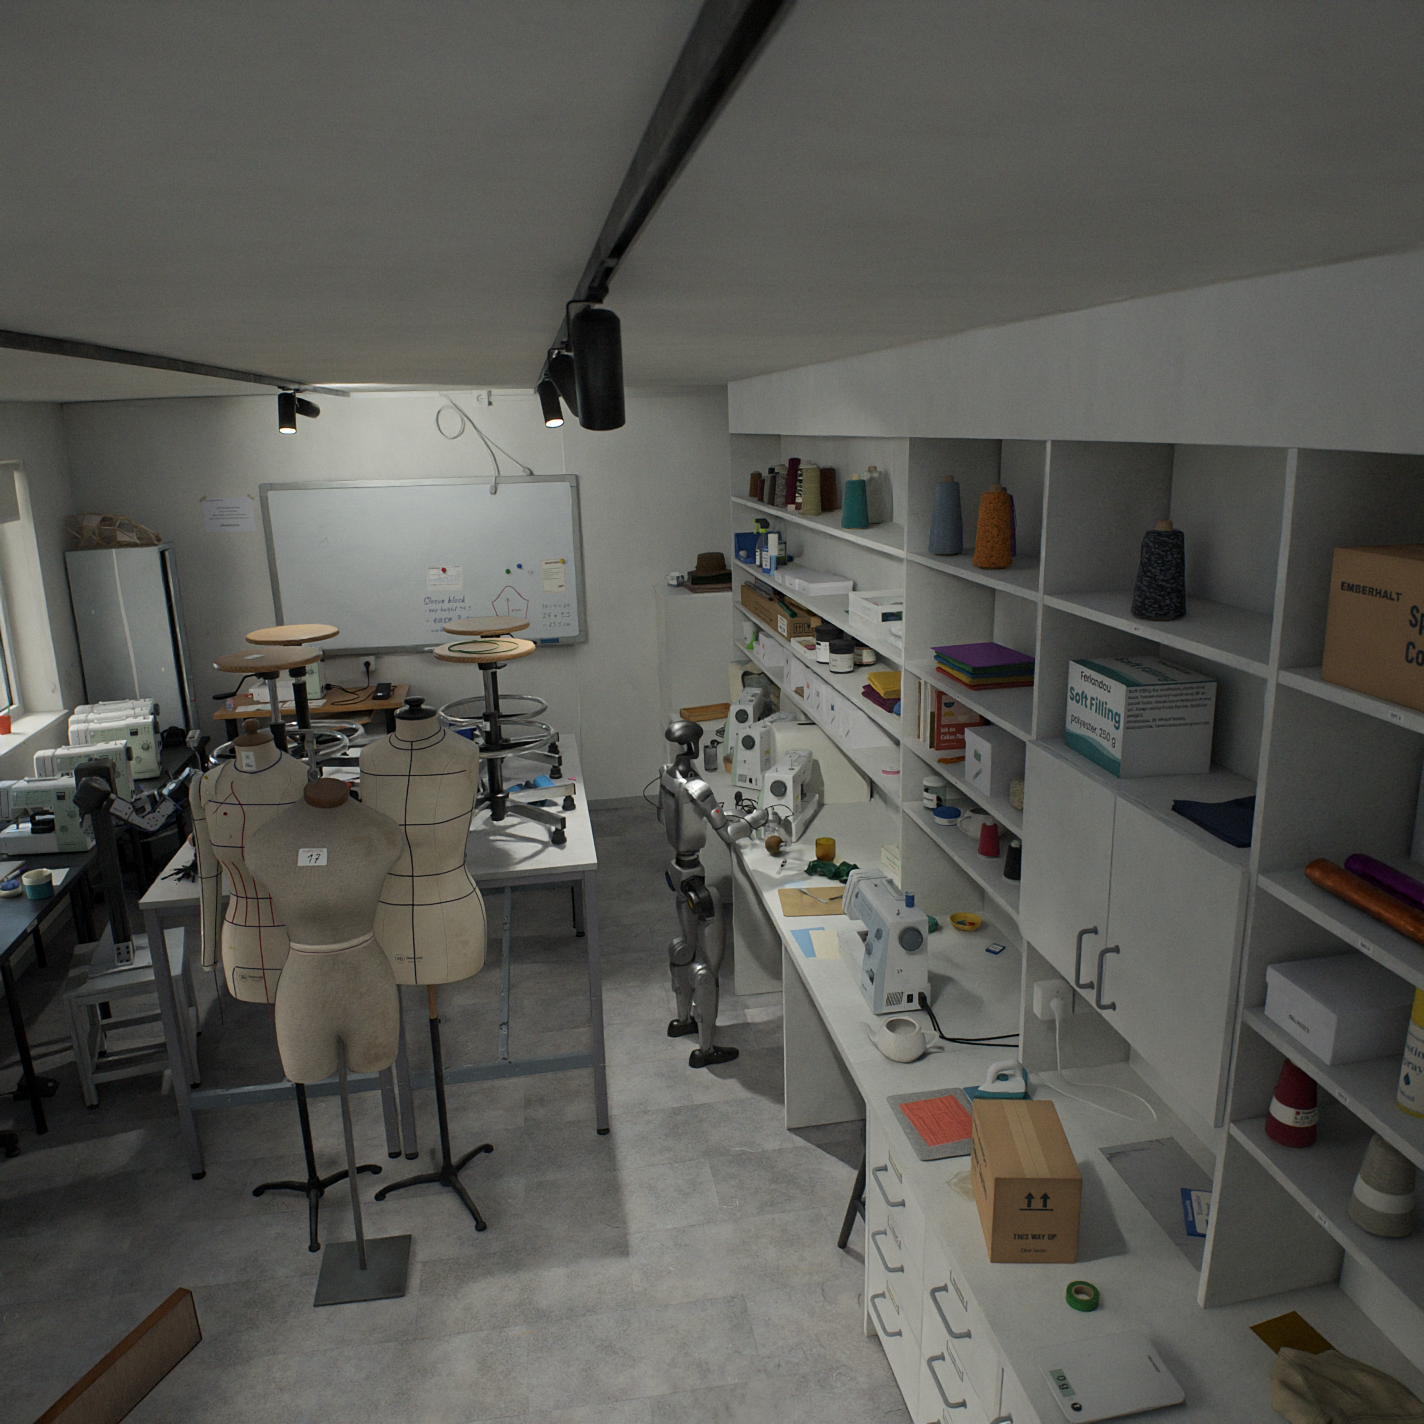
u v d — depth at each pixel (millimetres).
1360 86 714
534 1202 3554
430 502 6473
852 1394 2806
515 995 4835
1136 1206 2372
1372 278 1498
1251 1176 2017
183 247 1239
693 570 6580
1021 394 2599
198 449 6234
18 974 5103
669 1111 3996
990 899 3717
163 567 6332
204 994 4932
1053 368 2438
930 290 1945
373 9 550
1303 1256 2091
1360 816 1865
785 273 1653
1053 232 1342
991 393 2761
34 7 523
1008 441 3349
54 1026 4675
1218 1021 1958
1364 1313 2041
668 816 4144
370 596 6546
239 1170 3738
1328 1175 1815
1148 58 660
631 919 5526
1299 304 1652
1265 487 2207
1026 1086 2748
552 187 1005
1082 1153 2553
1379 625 1566
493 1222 3469
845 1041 3033
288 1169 3741
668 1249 3335
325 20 561
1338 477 1709
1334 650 1659
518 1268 3275
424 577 6570
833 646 4479
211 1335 3025
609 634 6850
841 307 2194
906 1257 2588
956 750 3428
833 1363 2906
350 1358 2951
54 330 2075
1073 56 658
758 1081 4158
